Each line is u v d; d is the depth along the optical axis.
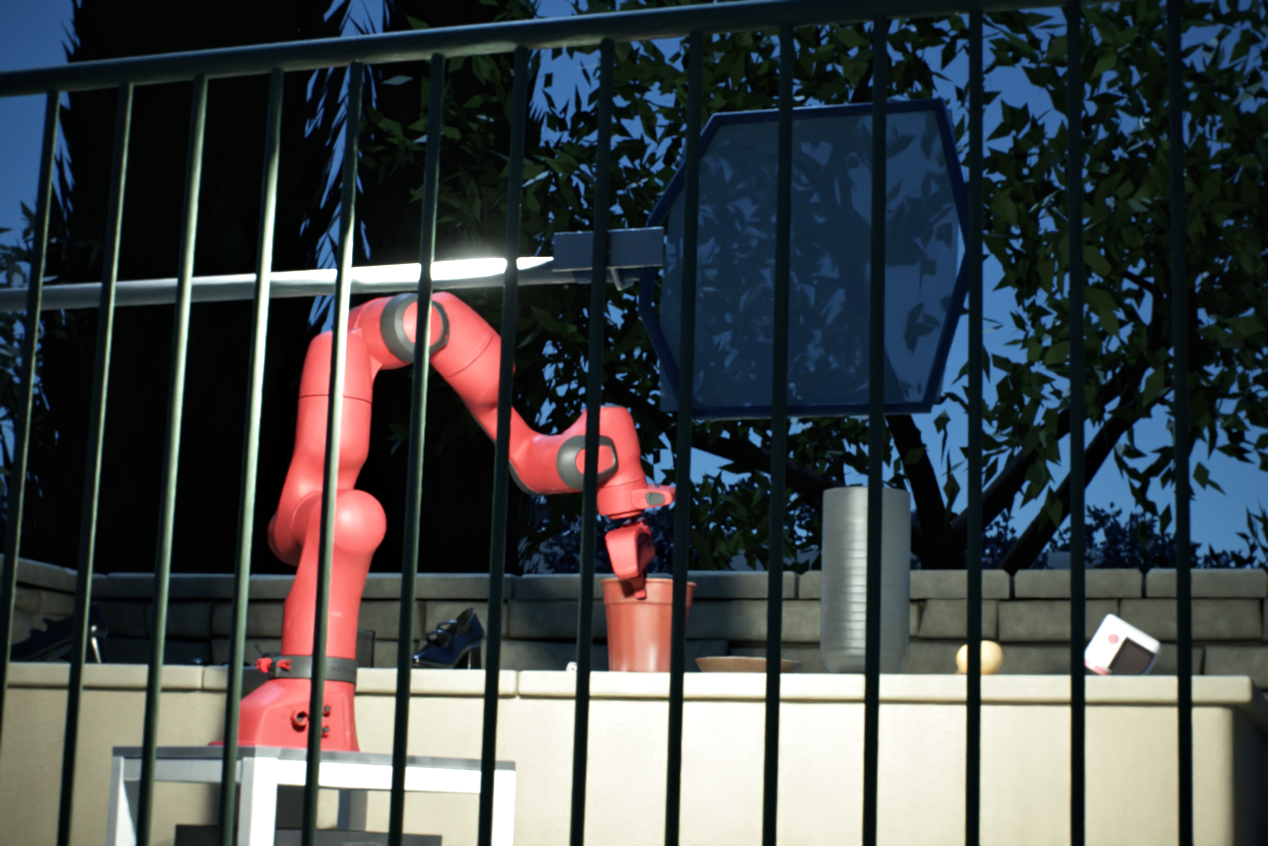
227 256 9.422
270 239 2.336
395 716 2.174
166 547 2.295
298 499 3.202
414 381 2.241
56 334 9.268
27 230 9.903
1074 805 1.950
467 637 3.771
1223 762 3.215
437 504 10.579
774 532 2.087
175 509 9.243
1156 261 7.083
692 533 9.666
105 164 9.565
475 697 3.603
